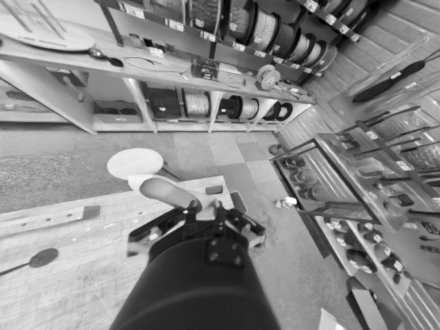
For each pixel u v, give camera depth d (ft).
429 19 2.920
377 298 4.589
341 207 5.564
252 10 2.835
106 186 3.690
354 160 3.929
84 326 1.014
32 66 2.687
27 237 1.143
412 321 4.291
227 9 2.738
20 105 3.318
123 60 2.699
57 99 3.100
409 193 3.746
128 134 4.723
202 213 0.573
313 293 4.085
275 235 4.643
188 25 2.885
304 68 4.427
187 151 5.202
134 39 2.940
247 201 4.962
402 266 3.887
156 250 0.266
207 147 5.653
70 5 2.568
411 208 3.601
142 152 2.676
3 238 1.097
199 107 4.650
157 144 4.911
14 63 2.367
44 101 2.804
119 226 1.387
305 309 3.792
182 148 5.195
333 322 3.587
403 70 3.129
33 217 1.068
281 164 6.238
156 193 0.914
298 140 6.820
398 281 3.520
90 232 1.290
